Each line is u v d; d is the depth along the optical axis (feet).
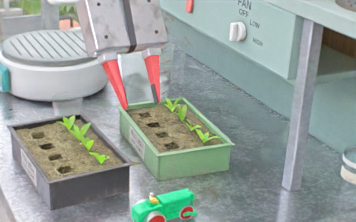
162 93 4.291
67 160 3.426
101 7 3.112
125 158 3.412
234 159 3.837
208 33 4.012
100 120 4.281
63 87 4.466
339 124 3.925
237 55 4.913
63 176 3.266
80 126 3.837
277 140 4.109
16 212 3.200
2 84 4.509
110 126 4.199
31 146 3.569
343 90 3.845
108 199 3.352
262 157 3.877
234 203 3.369
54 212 3.215
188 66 5.380
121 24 3.150
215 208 3.315
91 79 4.577
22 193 3.371
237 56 4.915
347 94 3.817
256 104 4.661
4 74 4.470
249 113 4.500
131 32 3.159
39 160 3.408
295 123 3.353
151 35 3.225
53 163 3.387
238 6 3.639
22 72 4.433
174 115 4.049
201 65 5.419
